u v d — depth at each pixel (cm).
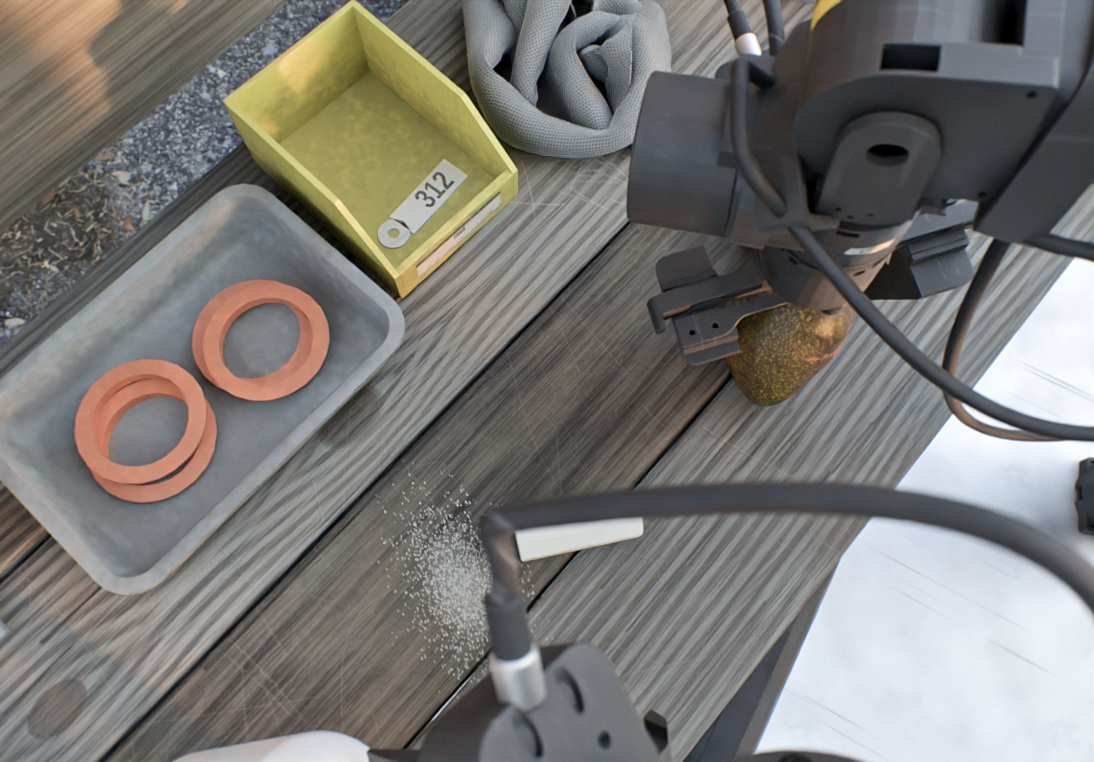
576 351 58.5
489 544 19.1
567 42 61.3
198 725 51.0
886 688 59.2
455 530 54.7
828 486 16.1
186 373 55.7
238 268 59.8
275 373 56.6
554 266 60.5
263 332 58.3
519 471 55.9
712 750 103.2
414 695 51.6
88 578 53.5
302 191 58.1
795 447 56.6
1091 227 61.8
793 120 31.4
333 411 53.0
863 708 58.8
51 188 61.4
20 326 146.7
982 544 62.3
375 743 50.7
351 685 51.7
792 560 54.3
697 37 66.7
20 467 52.6
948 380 31.4
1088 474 62.5
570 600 53.4
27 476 52.2
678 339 46.7
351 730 50.9
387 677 51.9
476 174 62.3
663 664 52.3
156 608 53.0
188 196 62.0
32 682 51.6
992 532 15.0
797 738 58.1
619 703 22.3
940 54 25.9
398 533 54.6
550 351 58.5
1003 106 26.1
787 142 31.2
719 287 45.3
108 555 51.4
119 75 59.6
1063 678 59.5
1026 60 25.4
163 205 154.2
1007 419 31.1
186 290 59.0
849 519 55.1
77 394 56.8
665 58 62.6
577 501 18.1
